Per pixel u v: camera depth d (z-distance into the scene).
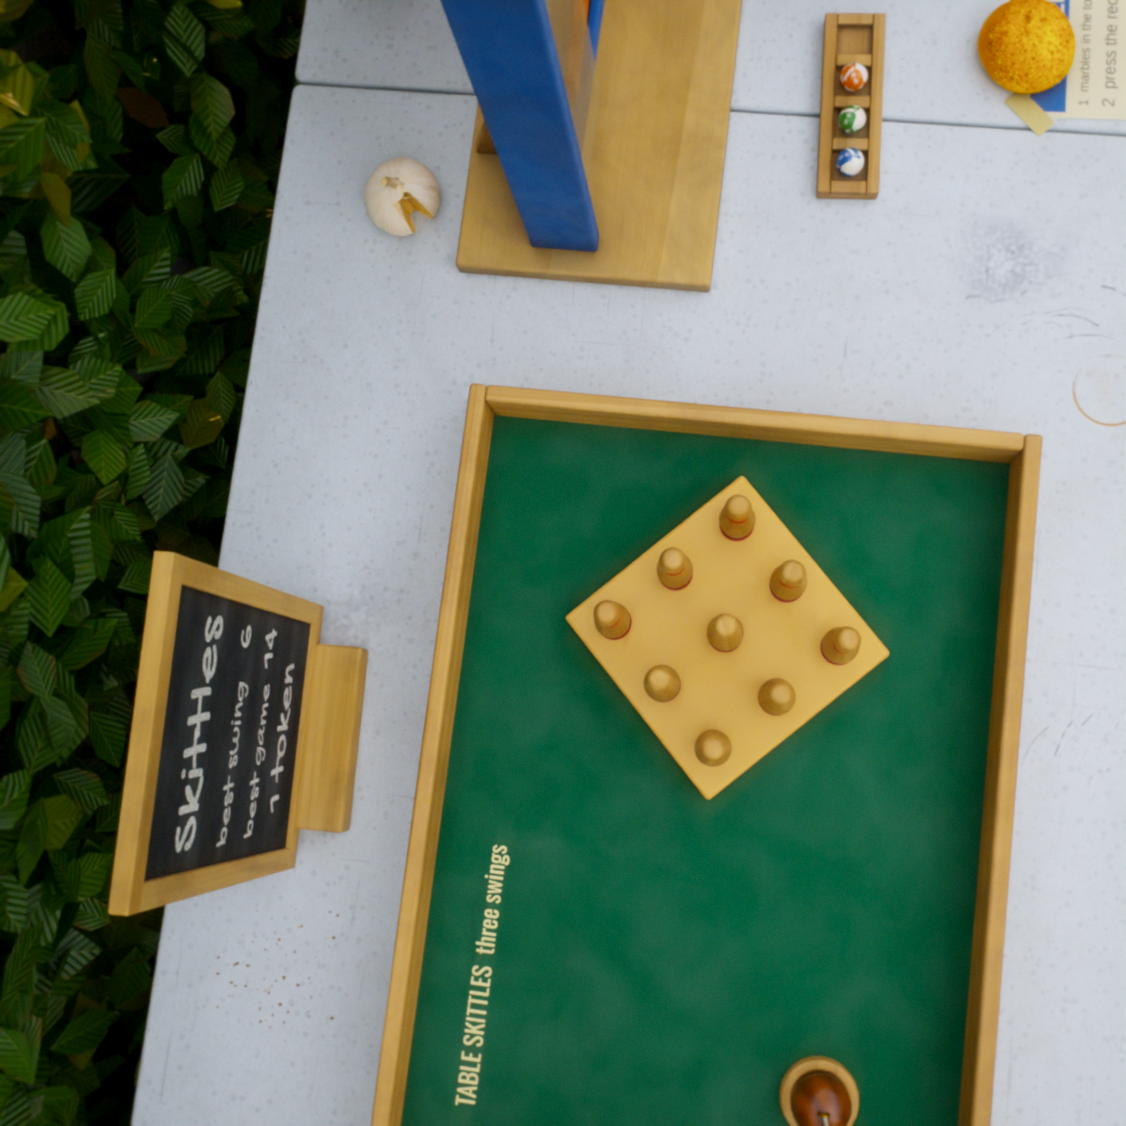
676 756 0.926
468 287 1.034
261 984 0.974
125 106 1.244
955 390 0.981
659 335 1.012
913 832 0.923
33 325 0.929
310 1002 0.968
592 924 0.937
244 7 1.242
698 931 0.929
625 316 1.017
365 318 1.039
